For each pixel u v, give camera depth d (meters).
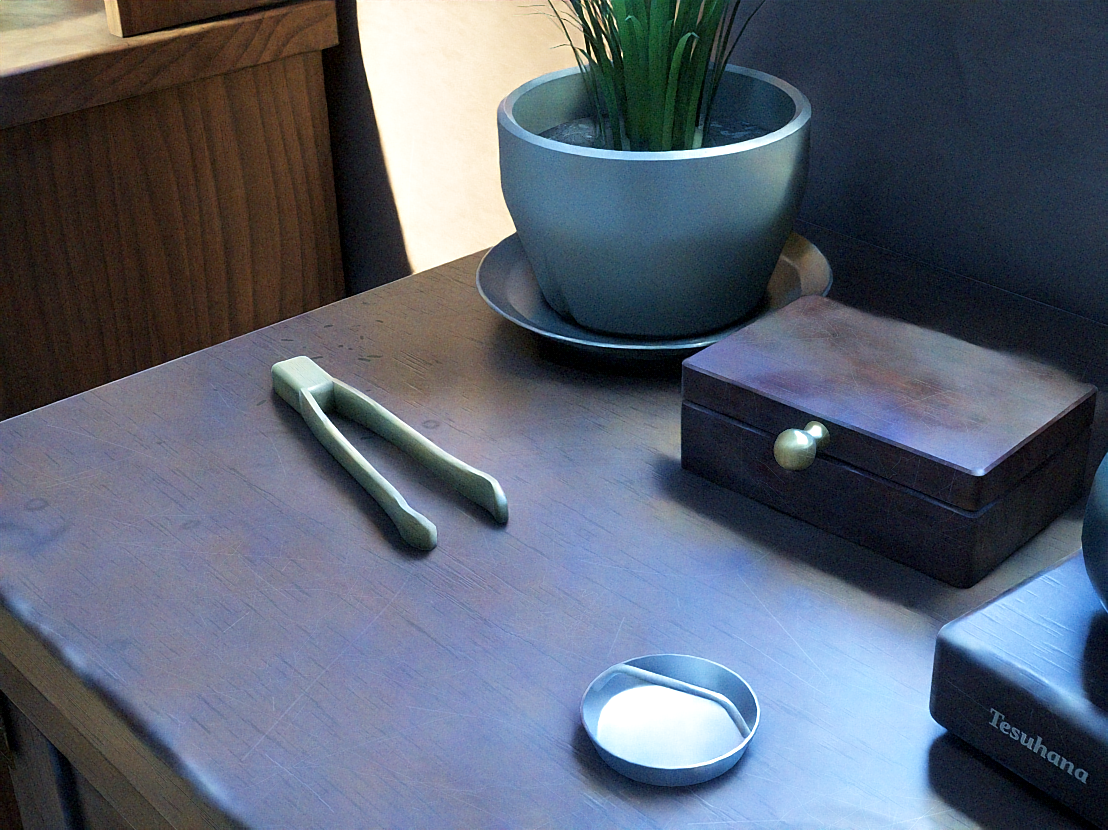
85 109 0.929
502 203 0.959
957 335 0.653
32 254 0.938
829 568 0.510
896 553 0.510
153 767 0.452
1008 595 0.433
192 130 0.980
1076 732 0.393
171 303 1.012
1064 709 0.395
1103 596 0.396
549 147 0.602
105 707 0.467
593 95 0.692
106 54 0.913
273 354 0.654
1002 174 0.685
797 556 0.517
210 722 0.452
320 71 1.026
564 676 0.466
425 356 0.649
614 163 0.591
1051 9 0.641
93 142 0.939
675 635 0.481
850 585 0.502
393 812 0.418
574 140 0.666
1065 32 0.640
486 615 0.493
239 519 0.545
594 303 0.635
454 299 0.696
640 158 0.588
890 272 0.709
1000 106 0.674
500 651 0.477
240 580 0.513
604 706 0.450
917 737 0.438
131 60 0.924
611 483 0.559
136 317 0.999
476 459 0.576
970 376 0.531
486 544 0.527
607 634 0.483
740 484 0.548
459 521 0.540
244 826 0.418
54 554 0.529
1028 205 0.681
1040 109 0.660
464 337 0.663
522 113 0.663
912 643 0.475
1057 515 0.531
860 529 0.517
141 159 0.963
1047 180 0.669
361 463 0.553
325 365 0.644
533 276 0.694
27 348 0.956
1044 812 0.412
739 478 0.547
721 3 0.585
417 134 1.001
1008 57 0.663
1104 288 0.666
